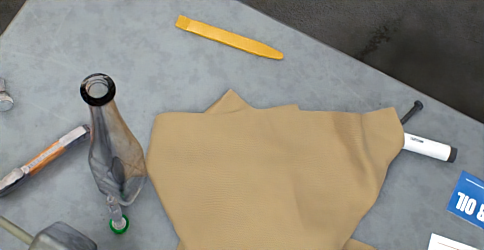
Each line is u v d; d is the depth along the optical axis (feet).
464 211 2.500
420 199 2.507
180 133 2.466
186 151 2.460
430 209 2.497
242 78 2.612
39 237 2.106
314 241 2.346
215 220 2.404
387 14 6.069
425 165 2.551
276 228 2.381
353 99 2.617
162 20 2.668
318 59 2.662
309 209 2.423
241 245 2.383
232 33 2.658
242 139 2.454
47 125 2.496
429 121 2.611
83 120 2.513
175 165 2.459
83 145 2.482
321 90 2.620
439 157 2.528
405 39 6.000
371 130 2.514
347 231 2.408
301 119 2.543
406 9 6.100
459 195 2.519
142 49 2.622
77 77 2.566
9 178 2.348
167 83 2.584
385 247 2.440
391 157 2.497
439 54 5.970
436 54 5.968
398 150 2.502
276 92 2.604
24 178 2.380
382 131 2.516
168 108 2.551
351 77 2.647
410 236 2.459
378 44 5.964
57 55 2.589
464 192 2.524
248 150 2.452
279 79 2.622
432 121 2.612
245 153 2.452
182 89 2.580
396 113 2.540
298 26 5.965
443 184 2.532
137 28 2.649
